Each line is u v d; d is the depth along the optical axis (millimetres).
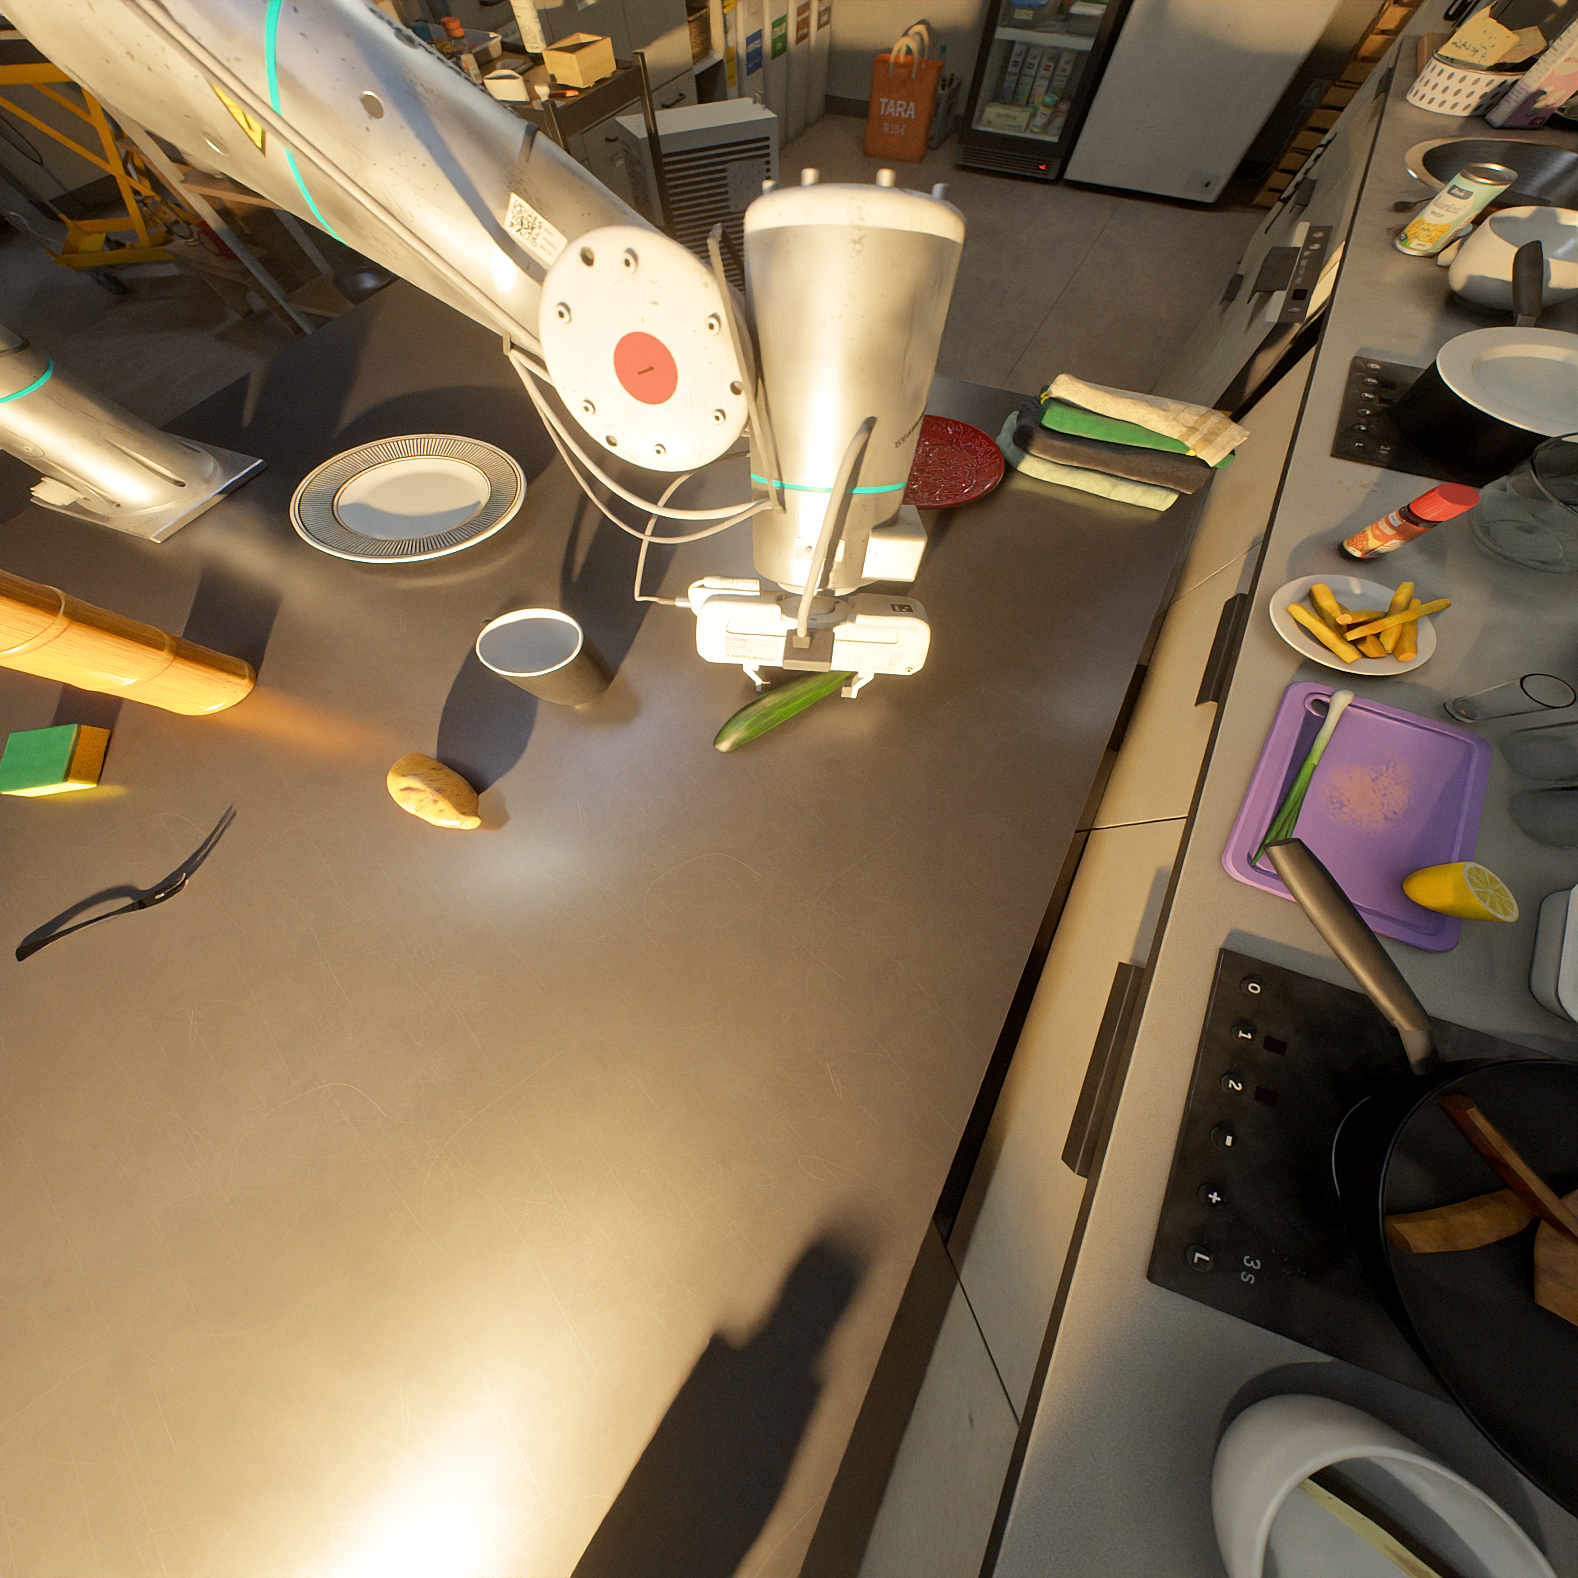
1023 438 556
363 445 567
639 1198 328
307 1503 275
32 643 339
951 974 381
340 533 520
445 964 381
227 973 377
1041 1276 346
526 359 296
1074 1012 457
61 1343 299
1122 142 2424
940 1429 356
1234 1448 253
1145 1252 307
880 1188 331
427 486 563
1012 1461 279
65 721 455
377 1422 288
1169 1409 281
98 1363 296
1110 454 552
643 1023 367
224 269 1852
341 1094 348
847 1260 317
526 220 232
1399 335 676
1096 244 2427
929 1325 419
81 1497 275
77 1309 305
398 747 449
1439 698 459
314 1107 345
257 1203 325
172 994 371
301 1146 337
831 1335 304
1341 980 367
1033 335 2137
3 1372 294
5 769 413
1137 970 382
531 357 666
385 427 610
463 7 1340
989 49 2282
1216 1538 245
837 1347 302
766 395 231
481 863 410
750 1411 291
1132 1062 346
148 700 422
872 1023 368
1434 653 478
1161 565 539
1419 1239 292
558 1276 313
